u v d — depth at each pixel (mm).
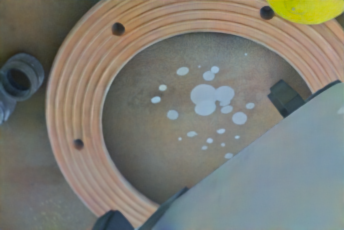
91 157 442
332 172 65
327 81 404
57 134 436
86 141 438
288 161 79
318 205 58
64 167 449
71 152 441
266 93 432
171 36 401
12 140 467
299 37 395
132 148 459
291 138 91
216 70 429
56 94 424
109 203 458
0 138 468
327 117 89
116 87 441
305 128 91
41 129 461
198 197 93
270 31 396
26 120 459
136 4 397
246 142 448
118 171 449
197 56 427
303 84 427
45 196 484
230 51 423
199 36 421
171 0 394
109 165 444
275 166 80
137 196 450
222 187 89
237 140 448
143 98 442
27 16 428
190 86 435
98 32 405
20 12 427
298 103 148
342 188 59
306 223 55
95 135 436
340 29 389
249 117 440
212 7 394
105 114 450
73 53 412
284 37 396
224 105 439
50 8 424
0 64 444
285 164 78
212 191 91
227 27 398
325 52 397
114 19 400
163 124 449
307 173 69
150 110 445
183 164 460
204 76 432
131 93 442
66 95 424
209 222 74
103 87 421
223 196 82
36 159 471
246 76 429
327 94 108
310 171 69
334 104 95
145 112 446
